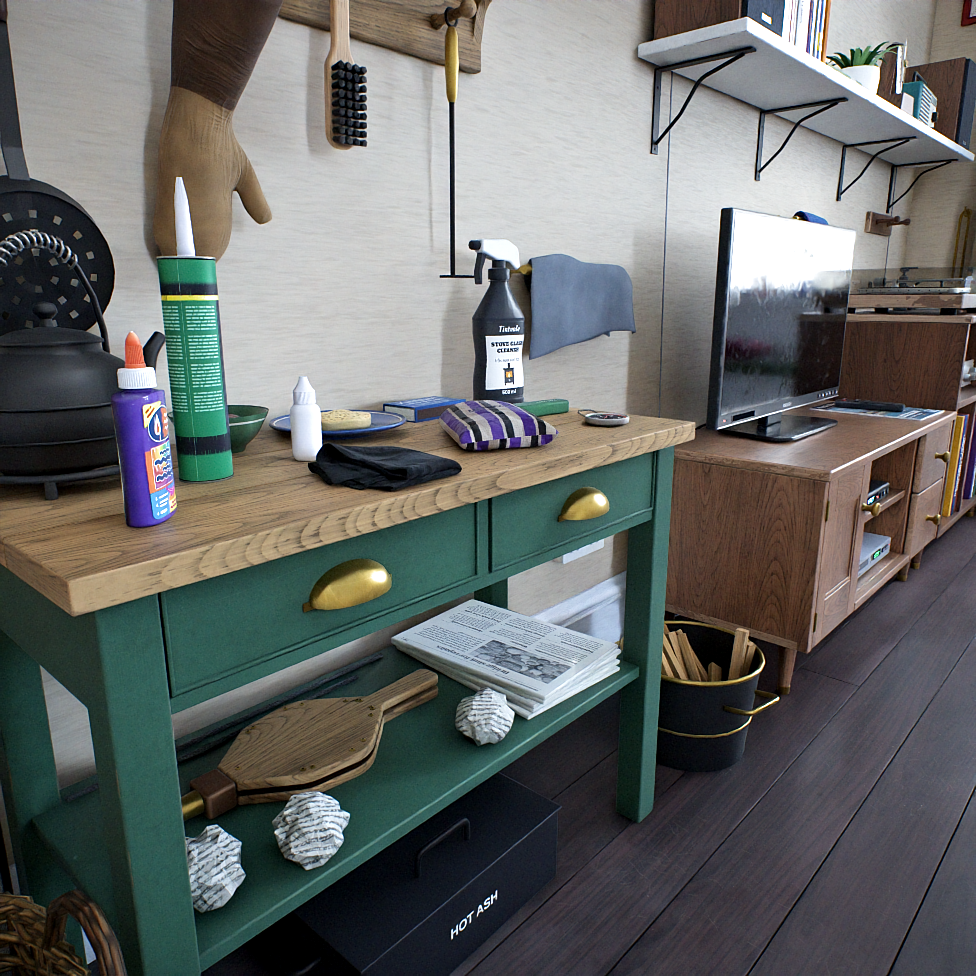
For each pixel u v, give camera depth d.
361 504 0.659
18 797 0.804
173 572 0.536
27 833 0.817
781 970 0.942
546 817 1.048
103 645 0.528
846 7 2.251
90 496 0.688
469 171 1.243
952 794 1.273
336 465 0.759
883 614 1.990
